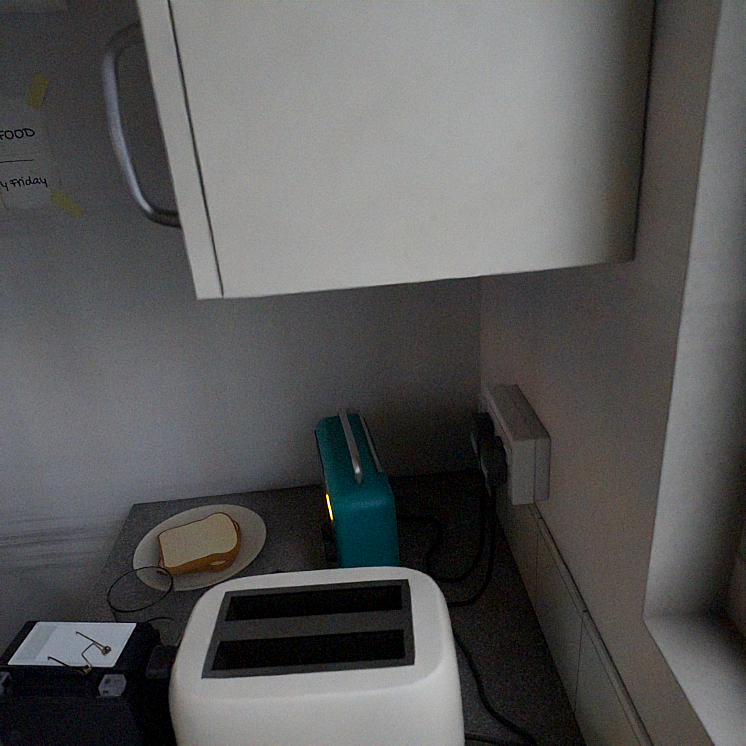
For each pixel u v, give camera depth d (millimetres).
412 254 446
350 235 438
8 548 1161
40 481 1107
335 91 400
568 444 647
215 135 407
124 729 626
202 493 1138
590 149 424
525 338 771
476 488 1097
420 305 1018
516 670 760
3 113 866
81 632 669
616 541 545
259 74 394
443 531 1000
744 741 410
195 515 1065
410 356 1053
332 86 399
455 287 1009
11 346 1004
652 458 461
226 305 998
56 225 933
